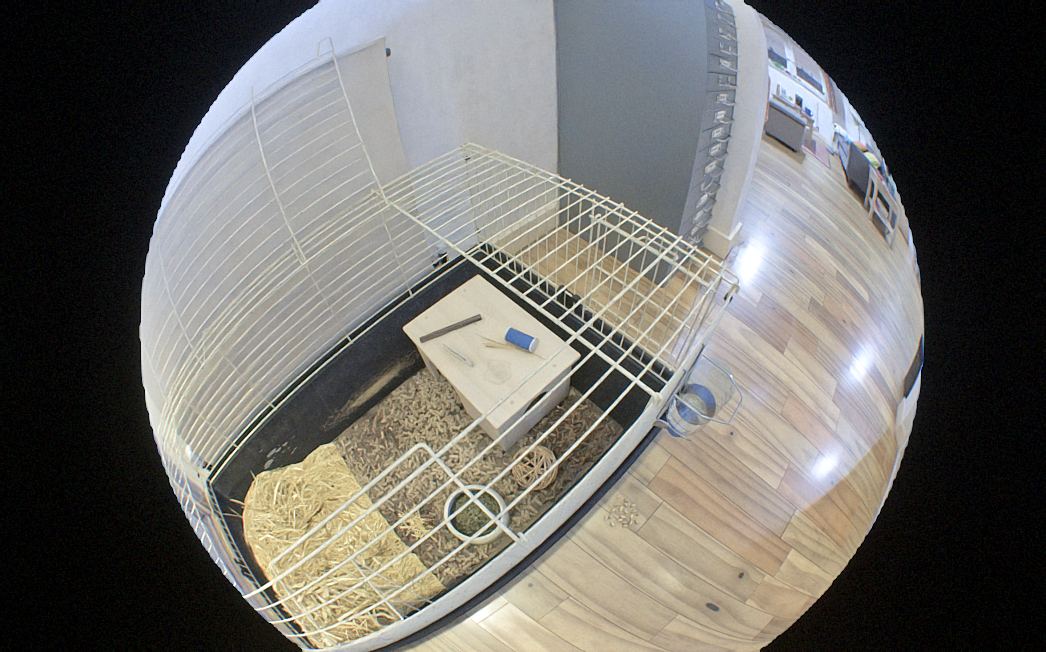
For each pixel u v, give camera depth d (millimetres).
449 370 648
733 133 748
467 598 373
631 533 615
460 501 644
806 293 975
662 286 983
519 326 701
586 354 726
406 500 651
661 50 496
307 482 608
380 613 263
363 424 754
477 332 696
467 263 814
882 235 1390
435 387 811
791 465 644
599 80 672
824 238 1190
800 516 550
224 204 324
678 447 719
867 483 503
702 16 336
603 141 805
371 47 348
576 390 803
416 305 764
